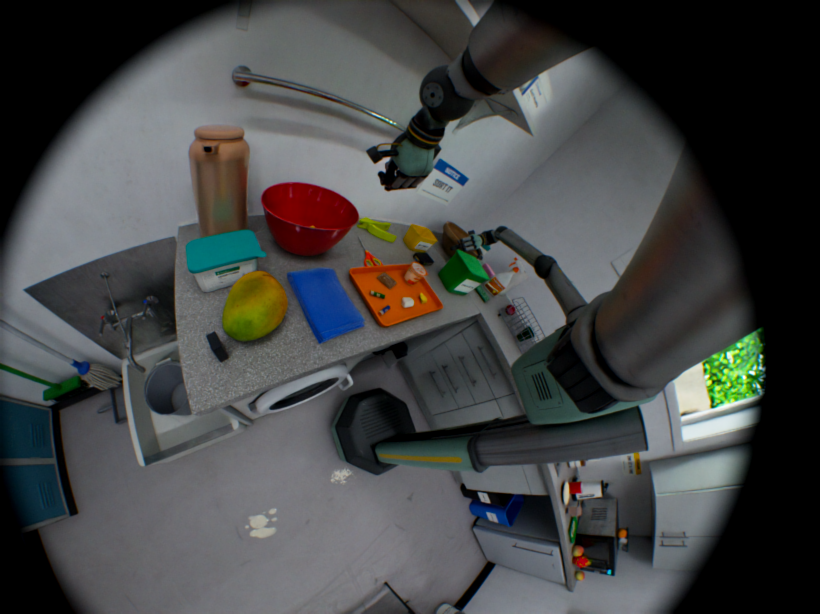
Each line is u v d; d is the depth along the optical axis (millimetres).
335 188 571
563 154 502
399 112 342
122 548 375
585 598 434
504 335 925
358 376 1494
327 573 859
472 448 507
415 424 1555
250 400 651
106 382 506
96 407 567
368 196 665
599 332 105
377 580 941
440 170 621
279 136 313
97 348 439
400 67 202
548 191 692
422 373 1414
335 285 513
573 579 575
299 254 497
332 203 521
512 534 1038
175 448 635
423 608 922
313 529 961
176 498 681
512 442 408
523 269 843
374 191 649
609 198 442
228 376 339
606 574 443
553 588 665
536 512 1080
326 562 892
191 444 682
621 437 188
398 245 780
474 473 1253
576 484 764
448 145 497
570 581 569
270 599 646
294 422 1177
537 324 1100
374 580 935
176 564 508
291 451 1103
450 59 176
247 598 595
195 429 843
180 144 194
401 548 1108
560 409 273
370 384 1514
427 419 1615
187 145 207
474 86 89
